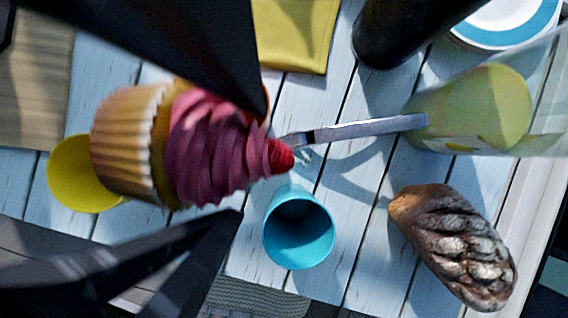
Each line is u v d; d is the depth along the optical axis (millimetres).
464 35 277
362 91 305
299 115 301
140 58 55
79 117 282
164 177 74
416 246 275
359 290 321
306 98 300
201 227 83
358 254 323
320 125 304
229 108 93
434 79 311
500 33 283
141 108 72
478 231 228
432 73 311
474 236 222
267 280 311
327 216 209
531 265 445
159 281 1034
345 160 309
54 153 176
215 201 93
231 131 83
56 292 51
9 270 50
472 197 325
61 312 53
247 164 86
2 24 252
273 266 310
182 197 81
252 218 304
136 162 71
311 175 307
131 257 63
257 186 302
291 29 290
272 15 287
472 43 278
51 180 178
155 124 70
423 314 330
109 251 63
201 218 90
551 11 284
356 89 304
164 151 72
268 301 541
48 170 176
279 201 195
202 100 83
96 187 214
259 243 307
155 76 285
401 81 308
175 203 85
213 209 300
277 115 299
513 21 290
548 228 437
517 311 443
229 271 306
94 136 73
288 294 538
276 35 289
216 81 55
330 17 291
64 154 185
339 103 304
